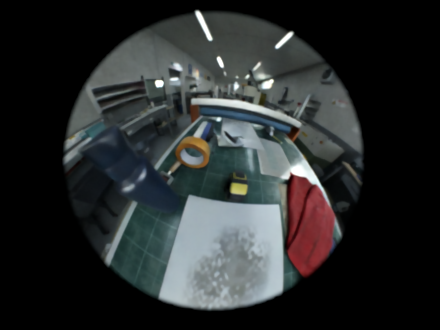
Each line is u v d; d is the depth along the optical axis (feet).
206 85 15.891
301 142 3.836
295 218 0.465
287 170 0.968
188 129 1.681
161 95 5.640
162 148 5.619
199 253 0.375
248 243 0.424
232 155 1.137
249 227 0.520
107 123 2.220
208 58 7.274
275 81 9.402
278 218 0.538
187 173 0.903
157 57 3.006
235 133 1.592
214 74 17.719
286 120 1.539
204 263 0.320
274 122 1.726
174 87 15.636
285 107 7.714
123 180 0.205
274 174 0.921
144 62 2.461
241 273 0.255
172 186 0.776
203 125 1.684
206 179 0.864
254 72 10.844
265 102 15.031
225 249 0.402
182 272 0.252
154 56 2.750
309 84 3.396
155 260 0.277
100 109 1.413
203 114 2.030
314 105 3.631
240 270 0.273
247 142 1.391
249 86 2.661
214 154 1.135
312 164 3.199
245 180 0.574
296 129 1.580
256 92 2.796
